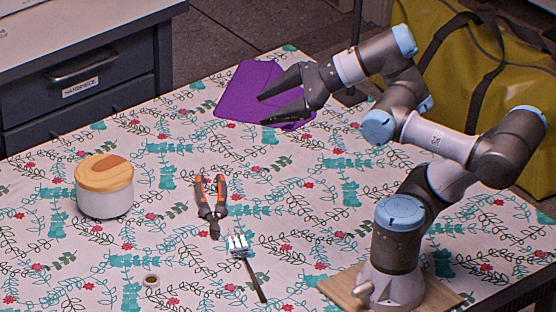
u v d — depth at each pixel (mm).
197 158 2851
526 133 2213
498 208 2671
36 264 2615
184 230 2670
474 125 3873
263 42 4564
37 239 2673
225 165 2827
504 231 2616
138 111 2997
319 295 2505
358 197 2721
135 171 2828
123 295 2533
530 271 2524
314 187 2754
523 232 2611
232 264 2584
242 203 2726
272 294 2513
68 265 2608
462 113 3891
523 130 2215
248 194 2748
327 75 2330
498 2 4682
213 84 3064
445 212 2670
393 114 2245
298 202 2719
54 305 2522
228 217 2694
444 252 2579
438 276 2527
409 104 2282
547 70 3735
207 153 2863
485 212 2664
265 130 2916
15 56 2884
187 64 4484
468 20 3952
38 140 3099
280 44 4548
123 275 2577
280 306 2487
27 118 3041
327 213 2687
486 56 3939
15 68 2858
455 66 3897
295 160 2827
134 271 2584
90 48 2948
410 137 2244
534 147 2224
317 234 2639
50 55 2893
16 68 2860
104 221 2705
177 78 4422
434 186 2377
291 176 2786
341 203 2709
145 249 2632
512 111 2269
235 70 3101
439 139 2221
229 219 2689
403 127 2237
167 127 2944
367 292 2424
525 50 3895
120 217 2713
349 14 4673
